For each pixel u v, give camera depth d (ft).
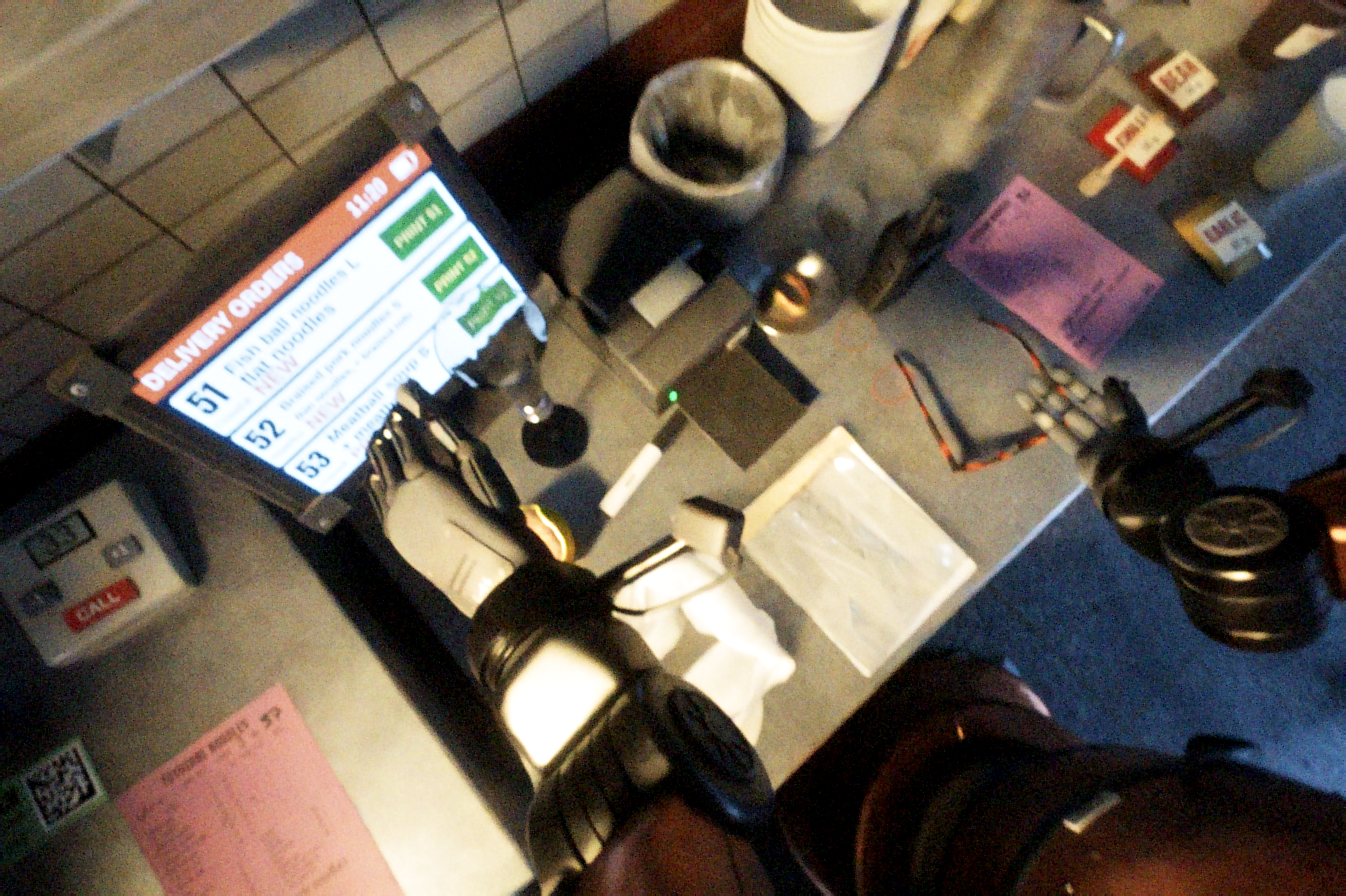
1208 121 2.554
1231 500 1.243
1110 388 1.781
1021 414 2.271
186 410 1.400
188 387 1.383
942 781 2.739
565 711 0.867
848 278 2.370
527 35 1.905
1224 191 2.487
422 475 1.034
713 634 1.955
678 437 2.223
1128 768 1.909
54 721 1.736
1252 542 1.160
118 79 0.649
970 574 2.143
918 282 2.373
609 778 0.758
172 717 1.746
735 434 2.130
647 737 0.751
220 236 1.330
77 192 1.425
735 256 2.379
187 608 1.807
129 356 1.293
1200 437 1.397
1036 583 4.755
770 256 2.327
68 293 1.582
